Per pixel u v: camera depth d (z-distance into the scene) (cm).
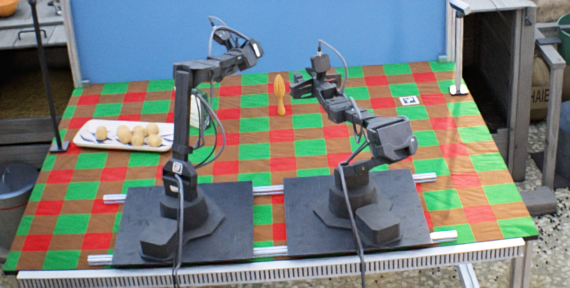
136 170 258.2
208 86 312.6
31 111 367.1
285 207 234.7
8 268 210.2
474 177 251.3
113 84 315.5
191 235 220.9
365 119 210.8
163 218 220.5
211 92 234.7
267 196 244.6
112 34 309.5
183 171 221.1
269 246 222.1
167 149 265.7
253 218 234.3
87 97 305.5
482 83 439.8
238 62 239.9
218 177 254.4
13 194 336.1
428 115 288.2
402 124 202.5
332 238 220.8
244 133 279.5
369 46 323.5
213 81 258.0
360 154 265.7
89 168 259.1
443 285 333.6
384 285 335.4
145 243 210.9
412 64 326.2
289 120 287.3
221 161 263.1
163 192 227.2
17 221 341.7
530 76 381.3
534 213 375.1
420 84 310.1
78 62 311.0
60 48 423.2
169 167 223.0
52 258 215.3
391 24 321.0
